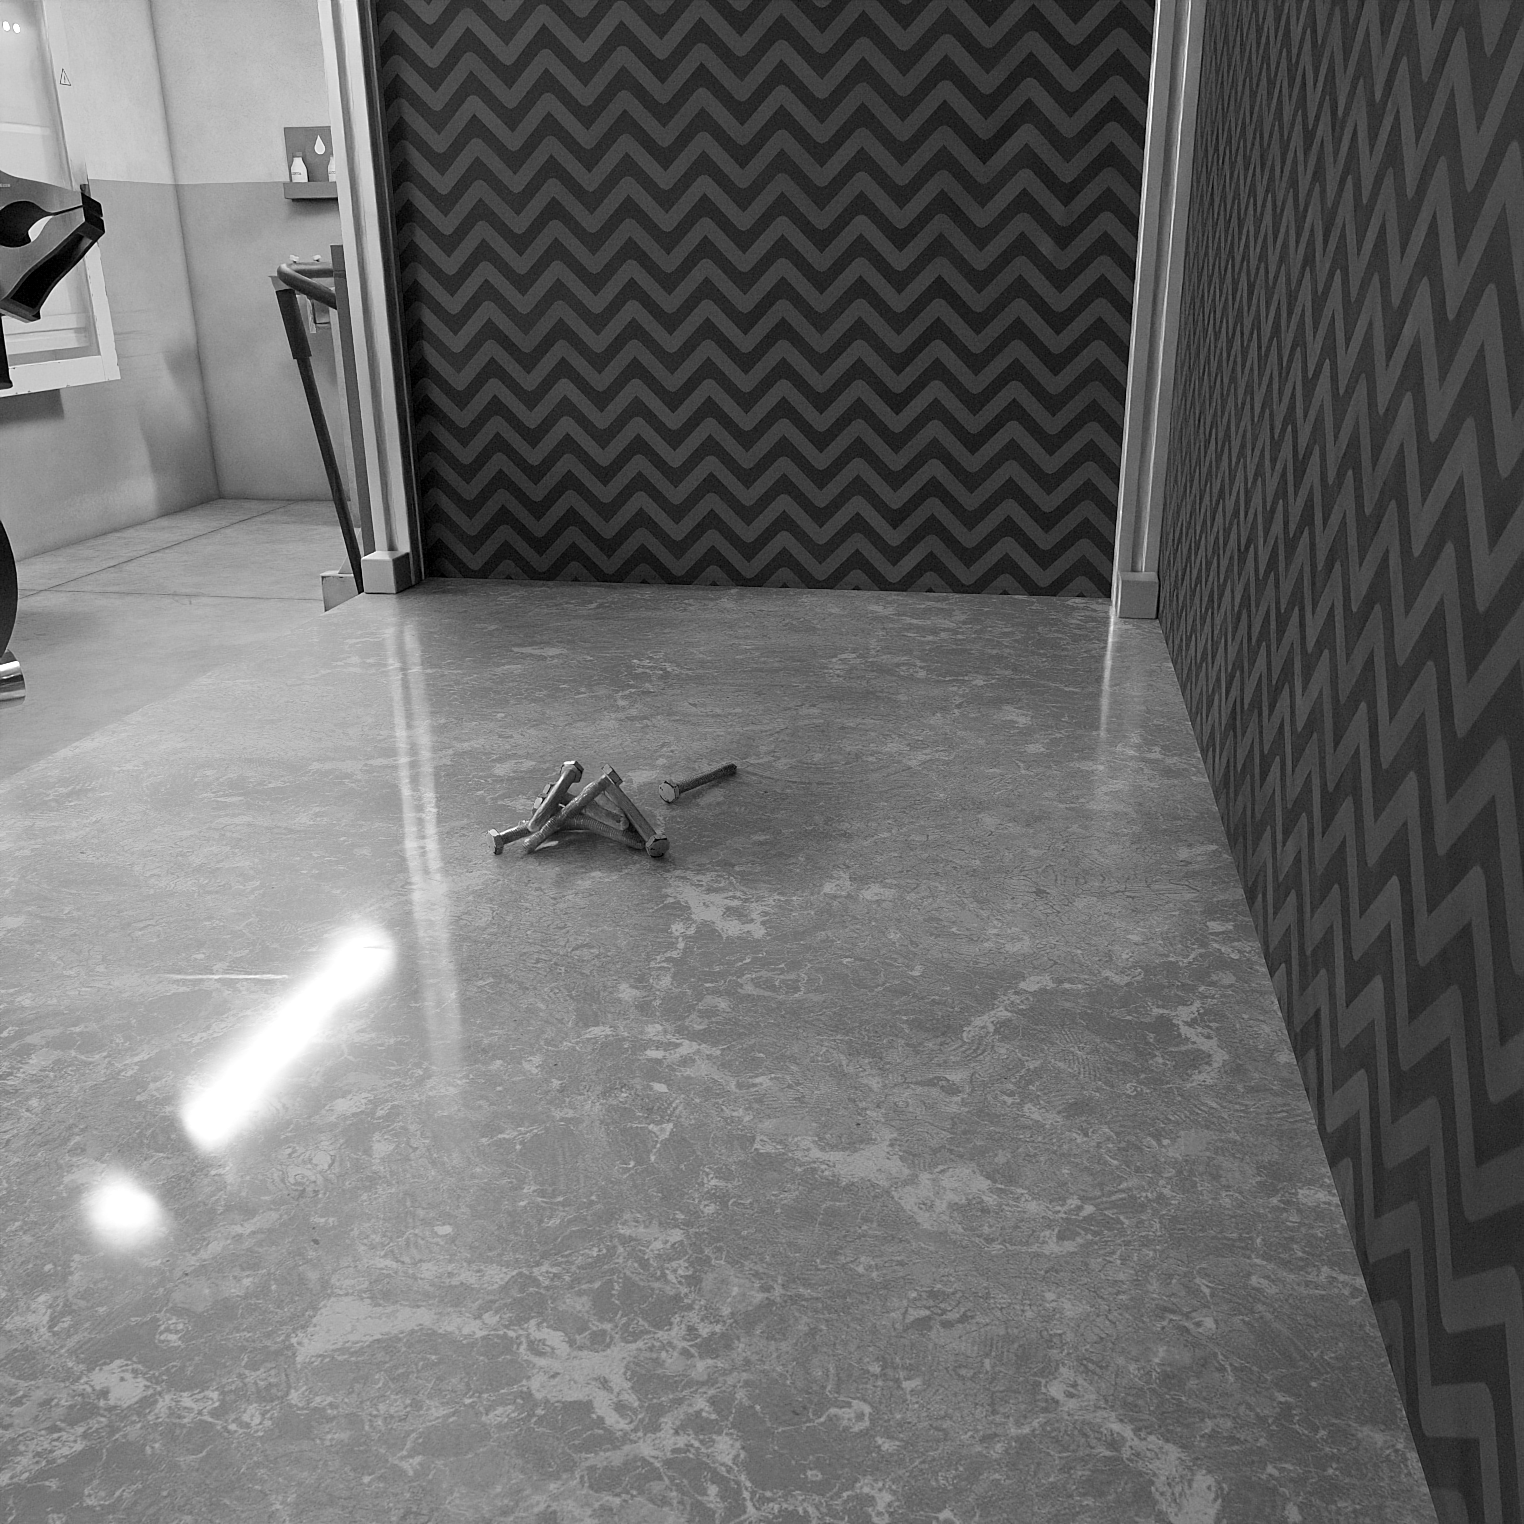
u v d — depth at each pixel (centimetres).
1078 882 77.0
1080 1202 51.4
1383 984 47.0
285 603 438.2
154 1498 39.5
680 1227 50.3
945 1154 54.2
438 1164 53.9
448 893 76.6
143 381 568.0
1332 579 58.1
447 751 98.2
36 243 84.1
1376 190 53.9
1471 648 39.8
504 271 137.6
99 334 500.1
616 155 132.0
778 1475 40.1
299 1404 42.7
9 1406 42.7
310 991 66.6
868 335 133.6
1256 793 73.4
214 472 621.1
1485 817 37.8
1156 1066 59.8
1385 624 49.3
